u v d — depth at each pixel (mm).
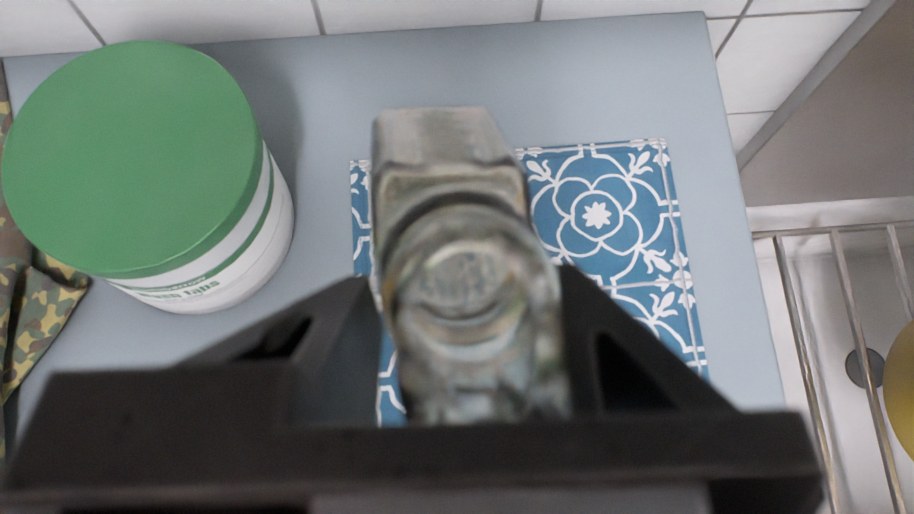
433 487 73
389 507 73
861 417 1000
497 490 73
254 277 420
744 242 453
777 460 70
